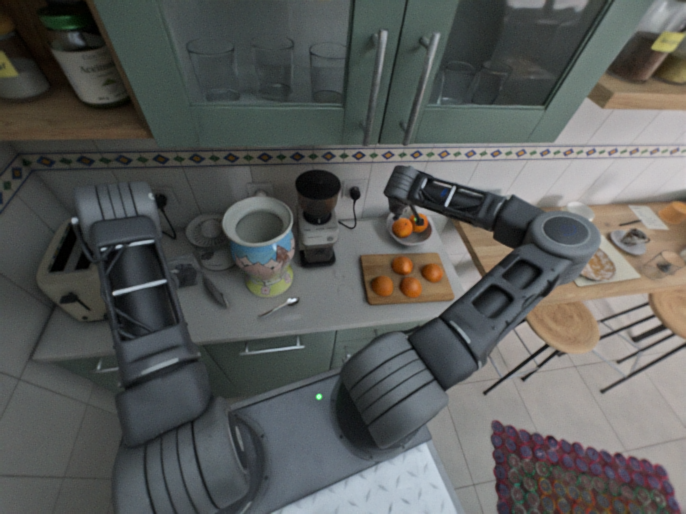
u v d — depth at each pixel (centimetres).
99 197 40.9
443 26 42.7
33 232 83.0
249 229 92.5
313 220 91.7
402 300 97.7
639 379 183.2
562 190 126.9
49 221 88.8
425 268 103.7
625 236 120.1
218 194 100.9
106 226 40.1
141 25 37.5
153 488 29.2
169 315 39.5
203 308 91.9
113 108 53.7
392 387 37.1
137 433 31.4
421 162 103.4
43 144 79.1
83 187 41.2
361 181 105.0
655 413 171.4
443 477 51.8
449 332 40.9
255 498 44.8
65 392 90.2
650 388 180.3
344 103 49.8
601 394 175.6
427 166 105.3
